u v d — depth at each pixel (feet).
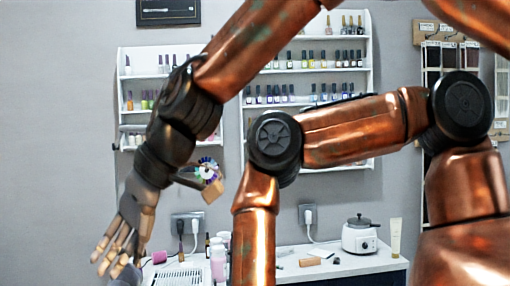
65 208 5.375
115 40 5.298
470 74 1.892
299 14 1.326
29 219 5.322
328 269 4.799
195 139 1.643
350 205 5.873
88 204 5.411
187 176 5.551
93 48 5.269
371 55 5.510
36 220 5.336
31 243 5.348
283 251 5.326
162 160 1.557
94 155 5.375
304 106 5.640
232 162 5.613
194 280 3.997
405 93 1.968
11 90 5.168
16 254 5.332
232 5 5.455
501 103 5.926
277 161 1.902
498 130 6.033
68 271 5.441
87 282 5.485
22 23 5.121
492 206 1.692
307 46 5.583
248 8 1.393
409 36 5.799
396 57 5.796
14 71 5.155
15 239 5.316
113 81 5.335
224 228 5.668
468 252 1.441
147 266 5.145
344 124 1.965
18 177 5.263
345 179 5.834
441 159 1.896
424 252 1.657
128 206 1.695
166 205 5.545
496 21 1.031
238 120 5.581
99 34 5.265
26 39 5.144
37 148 5.270
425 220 5.883
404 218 5.999
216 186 1.517
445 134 1.860
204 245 5.651
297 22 1.346
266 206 1.875
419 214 6.026
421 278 1.591
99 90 5.320
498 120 6.020
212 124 1.586
